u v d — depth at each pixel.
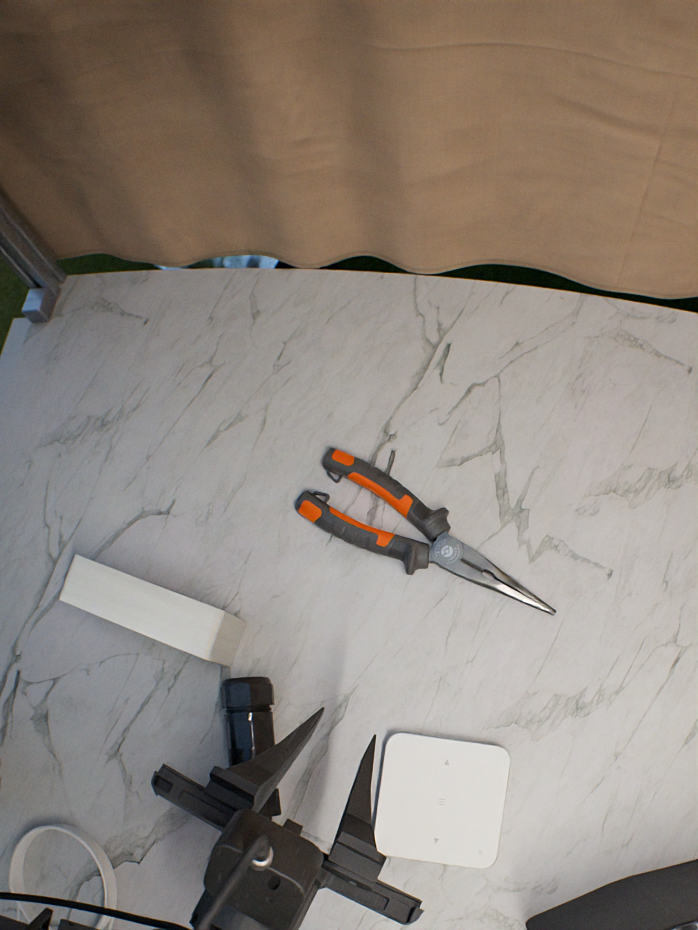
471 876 0.614
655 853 0.617
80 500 0.655
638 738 0.629
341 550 0.649
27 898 0.395
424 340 0.675
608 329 0.678
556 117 0.467
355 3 0.358
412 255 0.654
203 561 0.648
